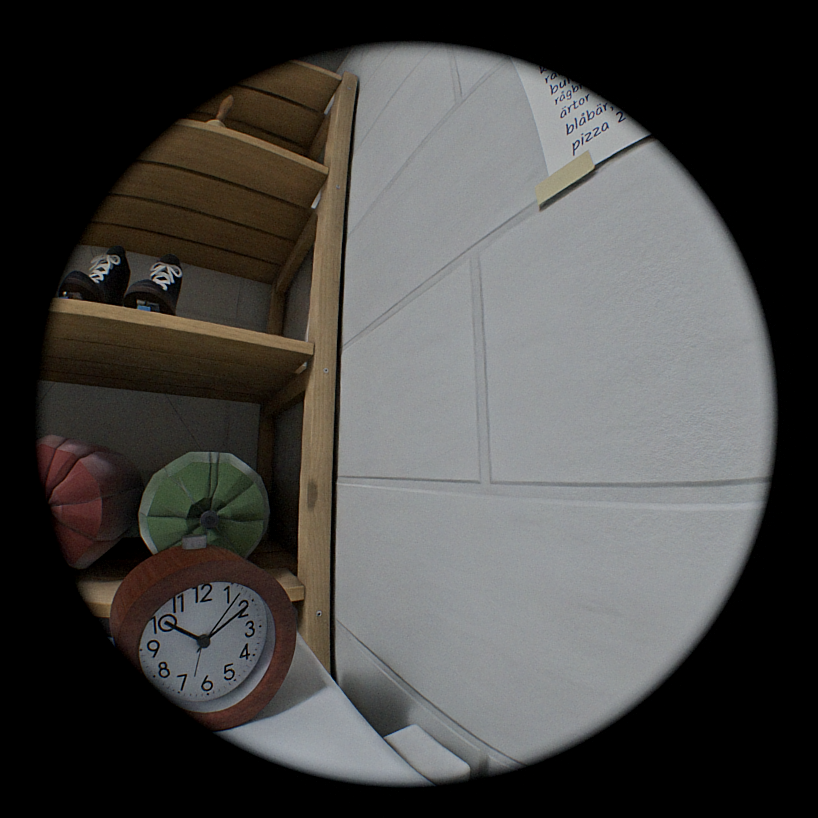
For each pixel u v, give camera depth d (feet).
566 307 0.643
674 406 0.468
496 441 0.765
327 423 1.526
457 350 0.911
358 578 1.271
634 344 0.527
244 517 1.344
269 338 1.433
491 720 0.669
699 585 0.402
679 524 0.443
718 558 0.387
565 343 0.639
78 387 1.980
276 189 1.816
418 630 0.930
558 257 0.664
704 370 0.434
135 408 2.194
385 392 1.230
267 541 2.212
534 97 0.713
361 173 1.704
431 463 0.959
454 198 0.984
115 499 1.241
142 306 1.292
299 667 0.798
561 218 0.661
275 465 2.645
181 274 1.720
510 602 0.682
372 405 1.309
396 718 0.970
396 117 1.415
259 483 1.502
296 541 1.994
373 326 1.370
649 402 0.500
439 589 0.876
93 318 1.059
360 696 1.178
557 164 0.660
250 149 1.523
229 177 1.691
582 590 0.556
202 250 2.324
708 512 0.411
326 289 1.623
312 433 1.478
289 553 1.909
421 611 0.929
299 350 1.506
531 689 0.604
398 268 1.238
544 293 0.689
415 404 1.057
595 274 0.593
